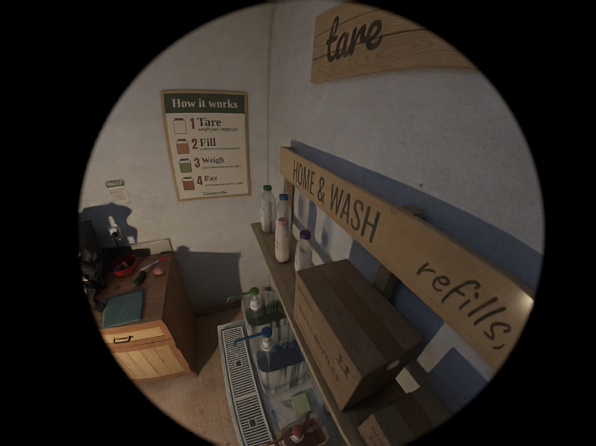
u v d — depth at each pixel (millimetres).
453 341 399
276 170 1403
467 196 345
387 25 391
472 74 284
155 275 1328
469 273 294
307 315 523
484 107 285
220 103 1233
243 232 1781
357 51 501
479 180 321
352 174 647
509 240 289
